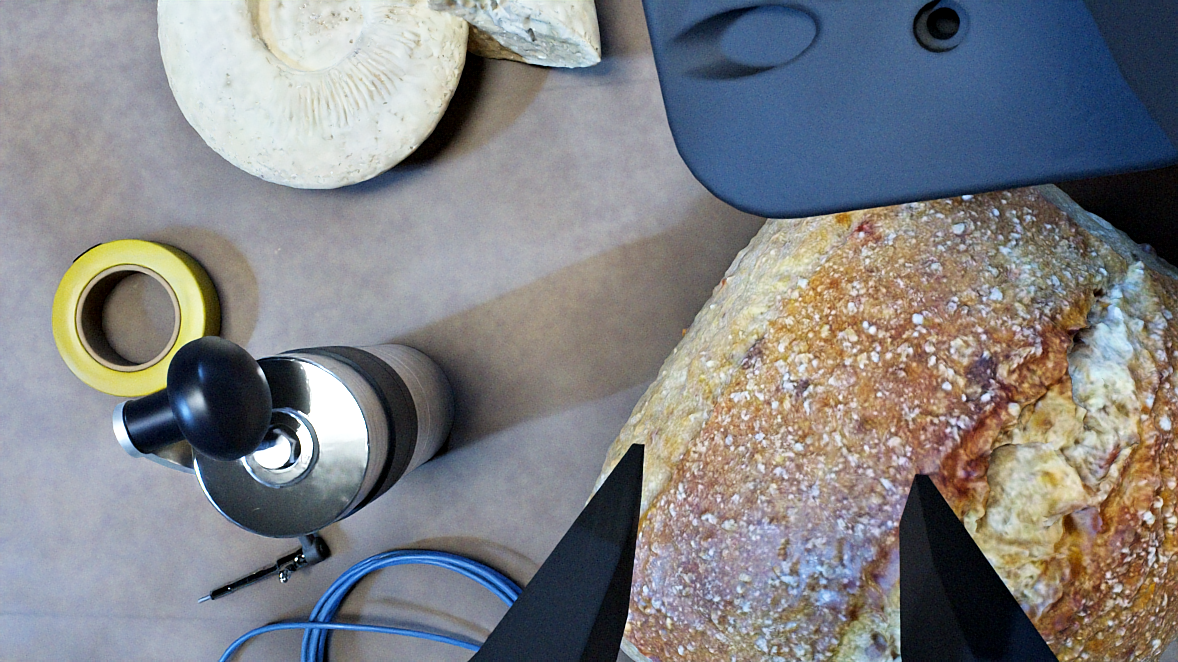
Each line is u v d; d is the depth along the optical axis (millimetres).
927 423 265
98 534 381
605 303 372
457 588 374
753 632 284
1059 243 287
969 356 269
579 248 372
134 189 381
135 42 381
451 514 374
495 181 374
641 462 127
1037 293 277
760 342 292
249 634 369
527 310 373
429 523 375
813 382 280
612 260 372
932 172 83
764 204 89
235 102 343
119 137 381
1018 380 265
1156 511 267
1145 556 267
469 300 374
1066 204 301
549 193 373
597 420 372
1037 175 80
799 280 293
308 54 344
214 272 379
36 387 382
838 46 82
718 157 89
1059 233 289
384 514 376
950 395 266
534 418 373
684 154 91
